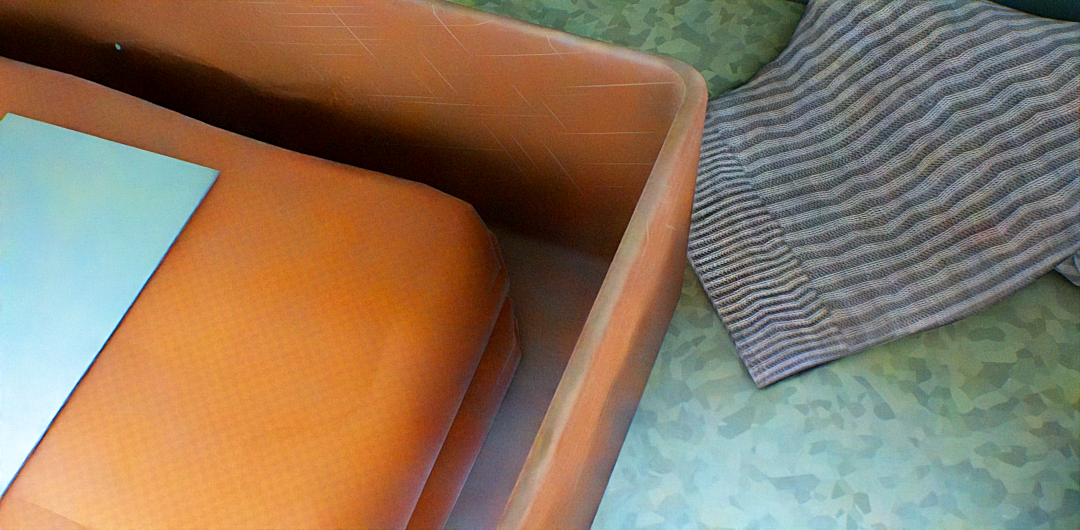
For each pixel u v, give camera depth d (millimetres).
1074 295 243
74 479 178
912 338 238
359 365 188
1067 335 237
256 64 240
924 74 257
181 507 174
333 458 178
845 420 228
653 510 219
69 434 182
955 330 239
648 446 227
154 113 224
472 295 198
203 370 188
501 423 226
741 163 262
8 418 183
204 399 185
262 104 252
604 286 167
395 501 179
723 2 298
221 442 180
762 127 267
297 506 173
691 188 204
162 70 257
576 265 248
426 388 187
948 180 247
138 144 219
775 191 256
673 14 297
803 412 229
